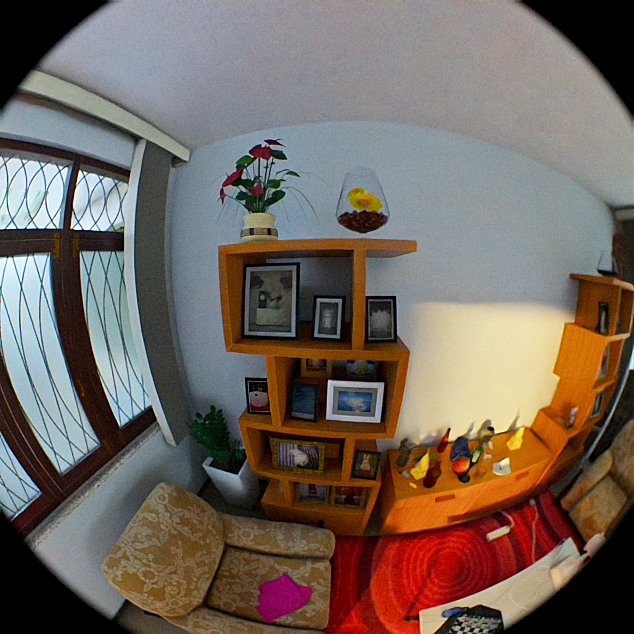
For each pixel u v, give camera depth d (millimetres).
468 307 1053
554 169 707
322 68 533
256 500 1351
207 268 1231
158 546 385
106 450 648
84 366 640
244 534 753
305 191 1066
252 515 1198
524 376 1057
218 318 1283
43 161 258
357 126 942
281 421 867
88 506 346
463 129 791
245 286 879
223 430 1217
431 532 911
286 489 958
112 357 836
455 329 1088
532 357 1024
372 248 666
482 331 1062
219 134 983
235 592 401
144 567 240
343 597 503
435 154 909
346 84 633
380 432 797
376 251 727
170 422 1055
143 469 832
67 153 356
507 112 489
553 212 802
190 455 1320
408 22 216
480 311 1044
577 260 811
